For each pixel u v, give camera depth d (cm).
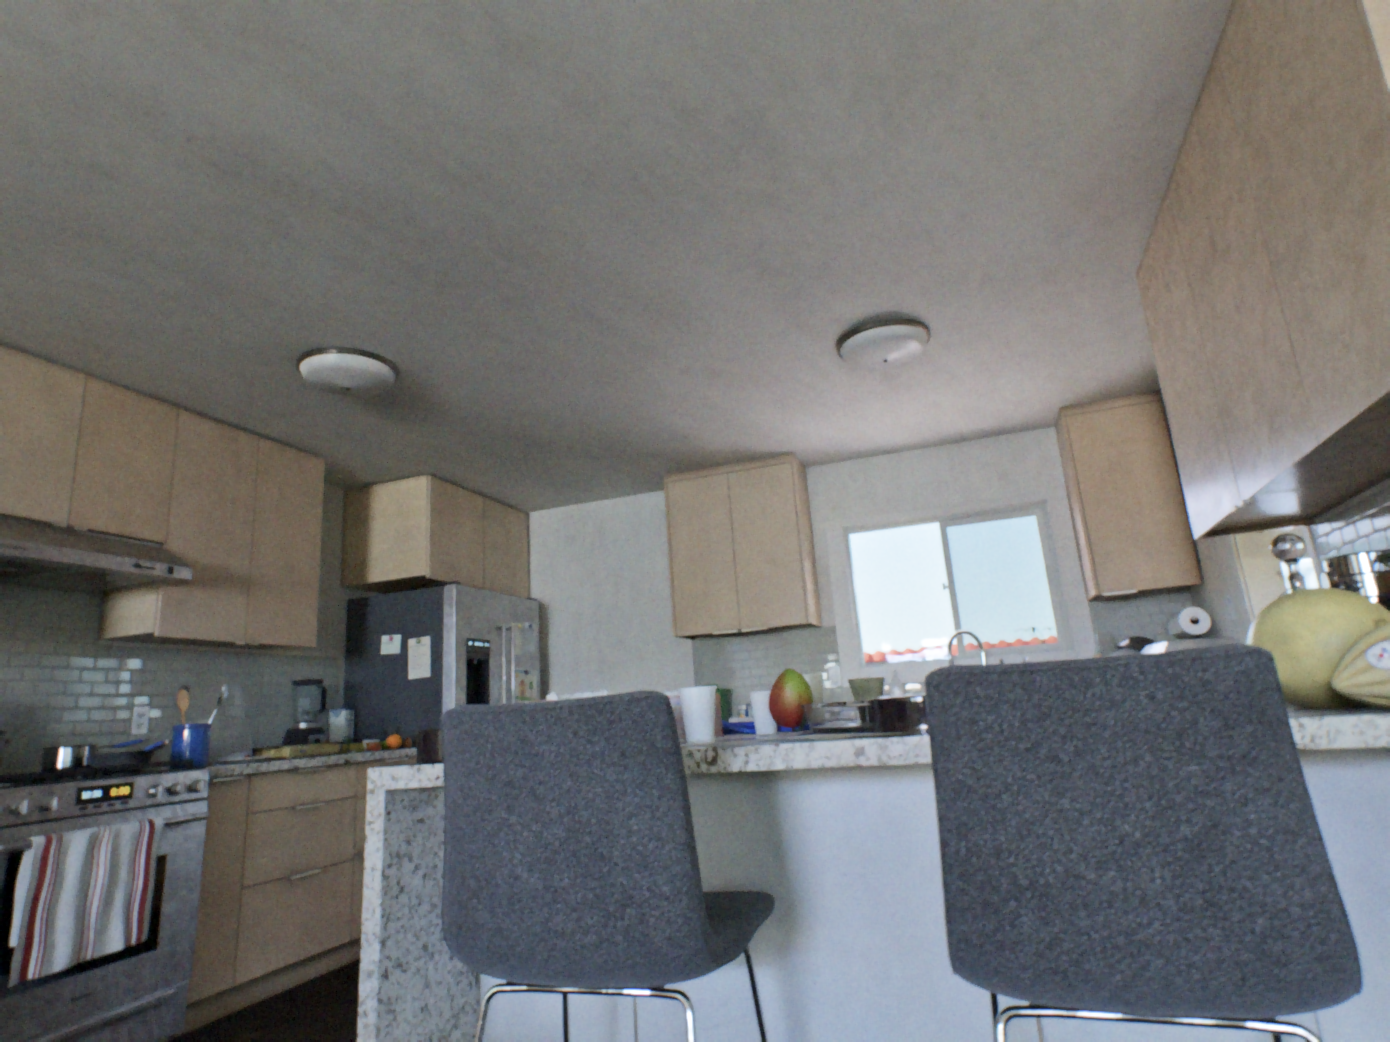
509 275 272.0
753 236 259.3
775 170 228.8
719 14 177.4
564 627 542.3
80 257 248.5
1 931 239.8
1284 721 90.8
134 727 349.8
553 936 112.0
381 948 146.5
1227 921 87.6
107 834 262.6
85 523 311.3
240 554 373.4
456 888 119.6
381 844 150.1
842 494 497.8
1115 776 92.3
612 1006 160.7
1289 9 158.8
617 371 351.5
